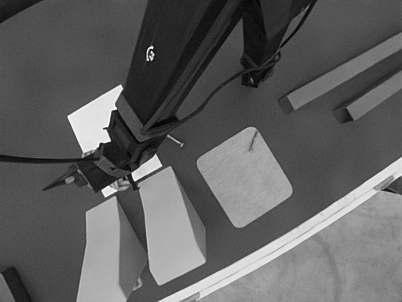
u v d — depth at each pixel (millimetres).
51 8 478
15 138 452
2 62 467
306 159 444
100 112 455
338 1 474
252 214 431
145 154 211
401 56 462
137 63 127
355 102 403
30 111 457
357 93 455
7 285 391
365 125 449
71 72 463
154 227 355
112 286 293
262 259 478
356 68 408
